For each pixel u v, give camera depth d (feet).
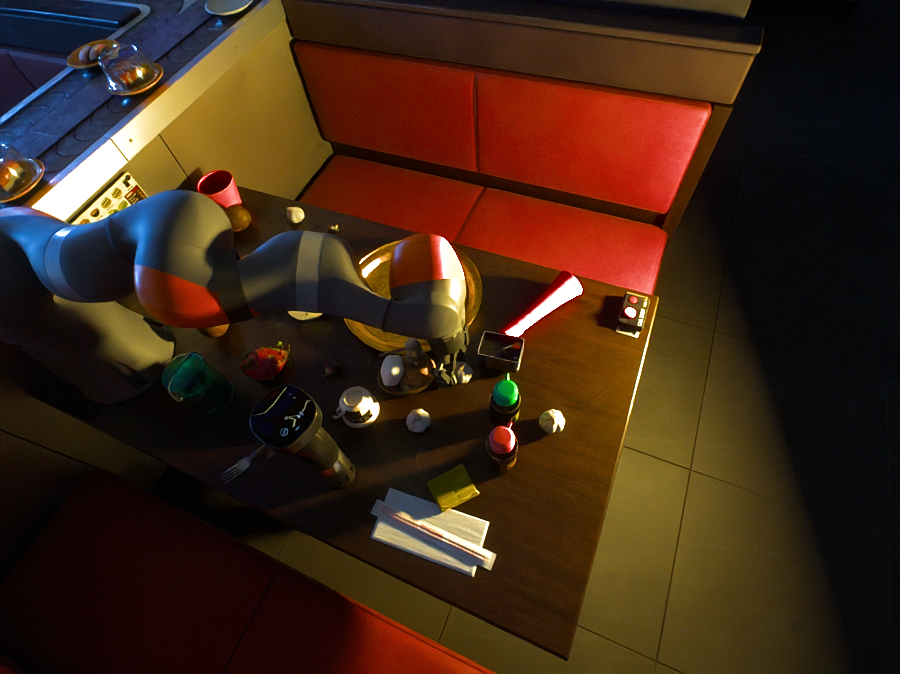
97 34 5.043
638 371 3.440
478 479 3.138
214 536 4.018
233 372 3.732
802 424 5.522
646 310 3.627
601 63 4.159
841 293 6.388
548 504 3.017
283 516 3.120
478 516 3.016
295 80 5.535
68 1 5.150
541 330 3.690
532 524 2.963
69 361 3.308
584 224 5.435
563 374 3.480
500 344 3.459
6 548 4.016
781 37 9.626
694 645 4.518
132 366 3.568
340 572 5.128
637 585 4.824
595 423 3.267
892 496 5.034
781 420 5.568
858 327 6.104
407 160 6.186
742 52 3.670
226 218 2.565
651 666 4.463
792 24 9.845
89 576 3.899
